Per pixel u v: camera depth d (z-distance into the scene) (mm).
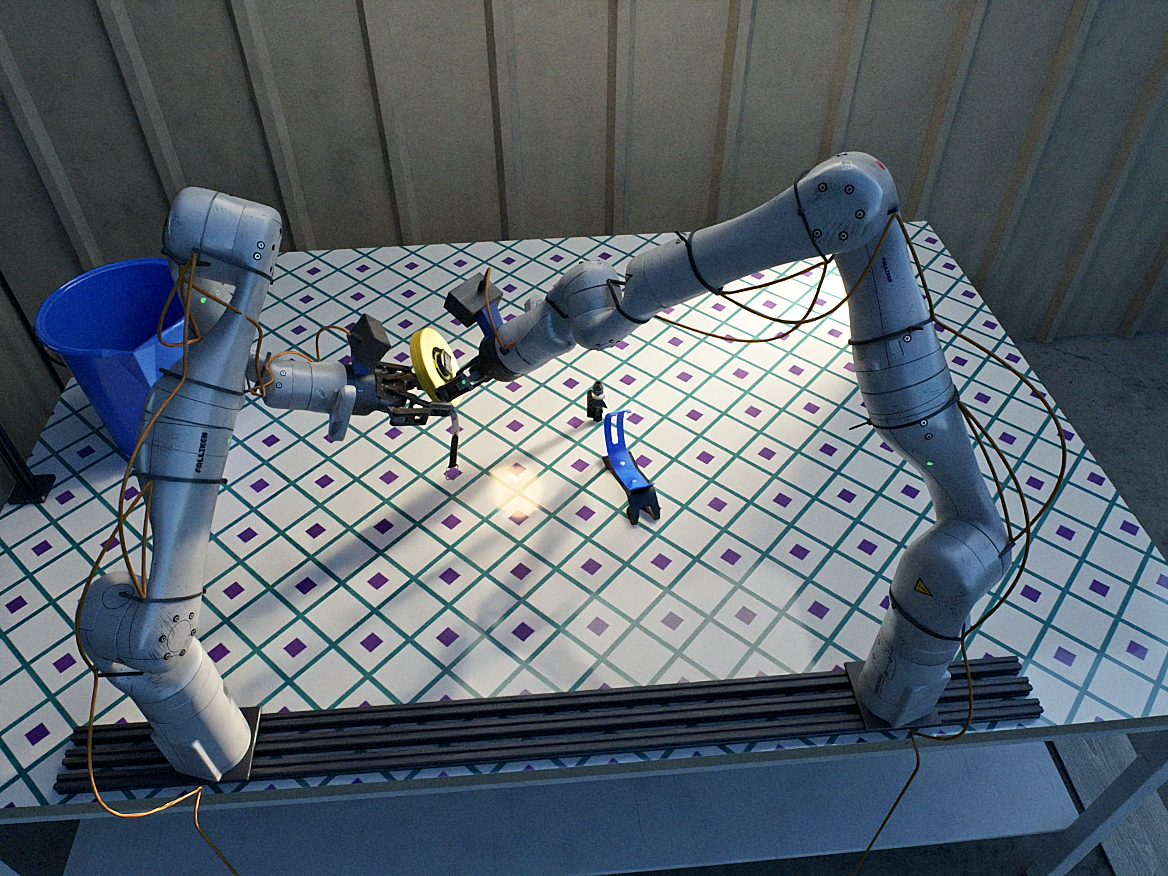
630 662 1236
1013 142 2477
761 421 1594
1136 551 1370
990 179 2556
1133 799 1407
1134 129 2462
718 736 1133
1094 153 2525
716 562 1363
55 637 1271
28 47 2056
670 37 2186
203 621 1291
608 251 2011
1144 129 2451
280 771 1103
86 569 1361
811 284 1909
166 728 999
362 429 1587
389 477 1500
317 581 1342
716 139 2387
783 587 1327
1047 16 2231
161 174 2280
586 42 2176
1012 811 1610
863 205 817
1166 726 1218
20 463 1438
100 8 1986
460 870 1545
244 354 913
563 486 1482
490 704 1172
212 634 1274
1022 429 1574
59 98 2146
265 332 1800
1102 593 1313
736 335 1780
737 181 2487
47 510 1451
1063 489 1467
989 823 1594
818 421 1593
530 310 1119
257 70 2119
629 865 1549
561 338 1086
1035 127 2434
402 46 2141
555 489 1477
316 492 1476
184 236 865
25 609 1307
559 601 1313
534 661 1239
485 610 1302
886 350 887
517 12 2110
